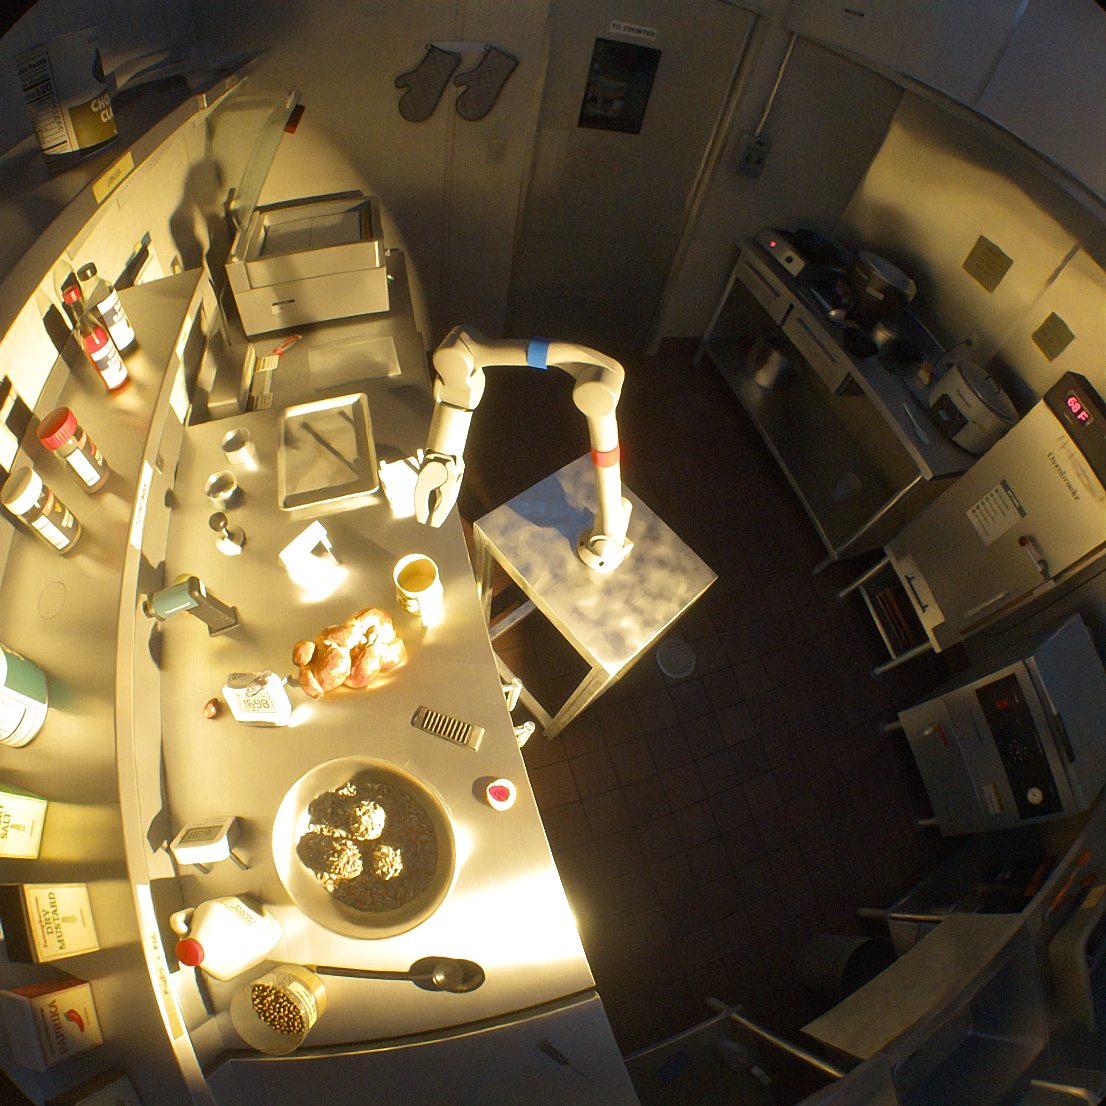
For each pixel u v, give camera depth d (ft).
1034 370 4.910
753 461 8.682
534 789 5.477
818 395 8.990
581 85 4.794
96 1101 0.459
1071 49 1.393
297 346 4.819
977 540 4.777
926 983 2.655
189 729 2.549
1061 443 3.525
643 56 10.762
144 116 1.340
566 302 8.120
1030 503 4.019
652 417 8.752
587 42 4.250
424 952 2.228
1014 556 4.309
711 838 5.463
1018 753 4.101
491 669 3.142
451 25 3.625
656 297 8.513
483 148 5.212
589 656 3.321
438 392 2.579
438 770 2.777
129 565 1.563
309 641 2.837
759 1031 3.283
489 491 7.383
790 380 8.465
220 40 2.782
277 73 3.436
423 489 2.760
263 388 4.251
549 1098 1.844
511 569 3.533
